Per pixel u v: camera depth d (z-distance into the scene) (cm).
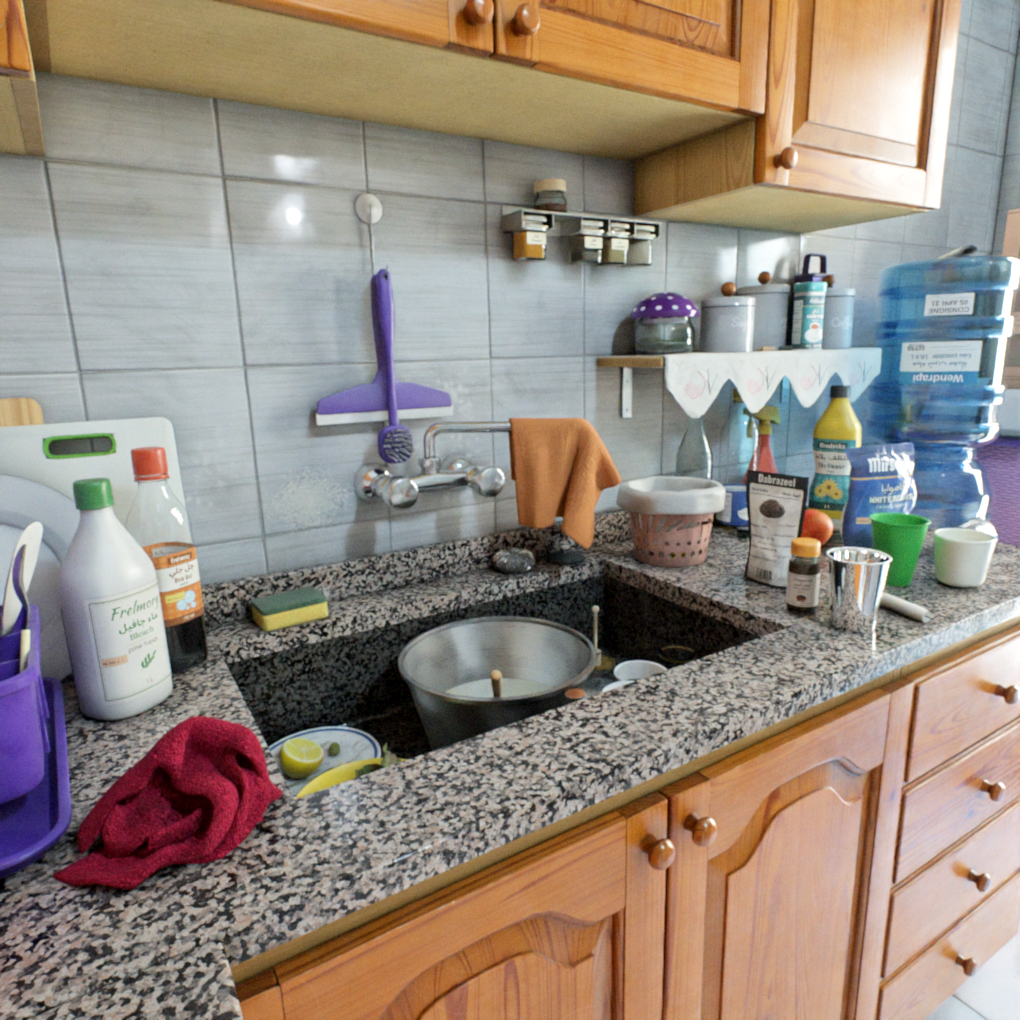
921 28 118.5
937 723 101.8
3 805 60.5
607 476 117.1
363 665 106.1
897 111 119.1
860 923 101.6
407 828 56.6
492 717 87.1
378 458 111.9
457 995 62.1
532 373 124.4
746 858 83.0
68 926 47.7
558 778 62.7
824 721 86.6
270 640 97.8
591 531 115.8
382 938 56.5
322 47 76.6
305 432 105.0
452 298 113.6
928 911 112.3
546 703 88.3
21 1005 41.9
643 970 75.5
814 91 107.7
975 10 173.4
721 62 96.9
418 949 58.6
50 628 84.2
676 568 121.3
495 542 124.1
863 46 111.7
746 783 79.3
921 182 126.1
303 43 75.5
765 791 81.6
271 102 92.7
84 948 45.9
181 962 44.6
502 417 122.8
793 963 92.7
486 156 112.3
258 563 104.9
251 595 103.0
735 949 84.6
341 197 101.6
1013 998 137.8
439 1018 61.5
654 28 91.3
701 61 95.1
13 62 57.7
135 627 74.2
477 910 61.3
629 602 123.4
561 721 72.3
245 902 49.4
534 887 64.5
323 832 56.4
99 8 66.9
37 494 82.9
